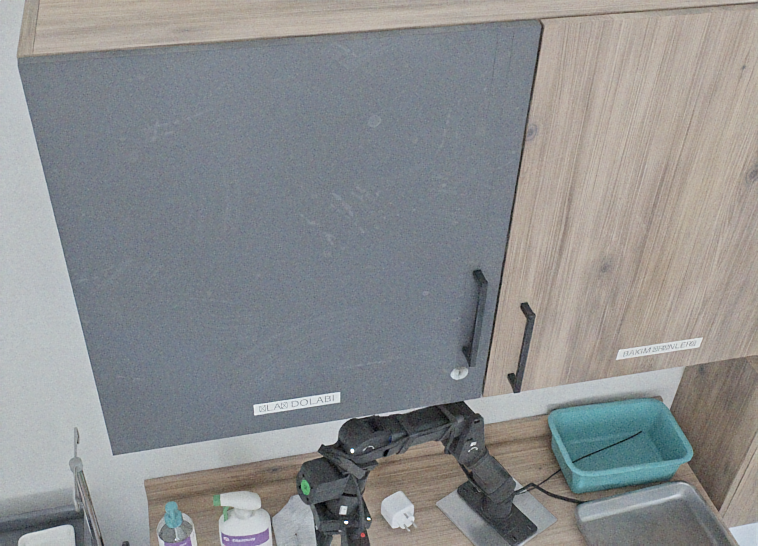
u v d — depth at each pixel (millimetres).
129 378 1302
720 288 1473
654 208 1322
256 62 1029
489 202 1243
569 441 2124
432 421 1566
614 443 2127
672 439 2051
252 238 1190
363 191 1181
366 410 1468
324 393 1418
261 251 1207
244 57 1022
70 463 1546
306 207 1177
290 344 1332
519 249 1313
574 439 2125
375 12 1095
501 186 1229
